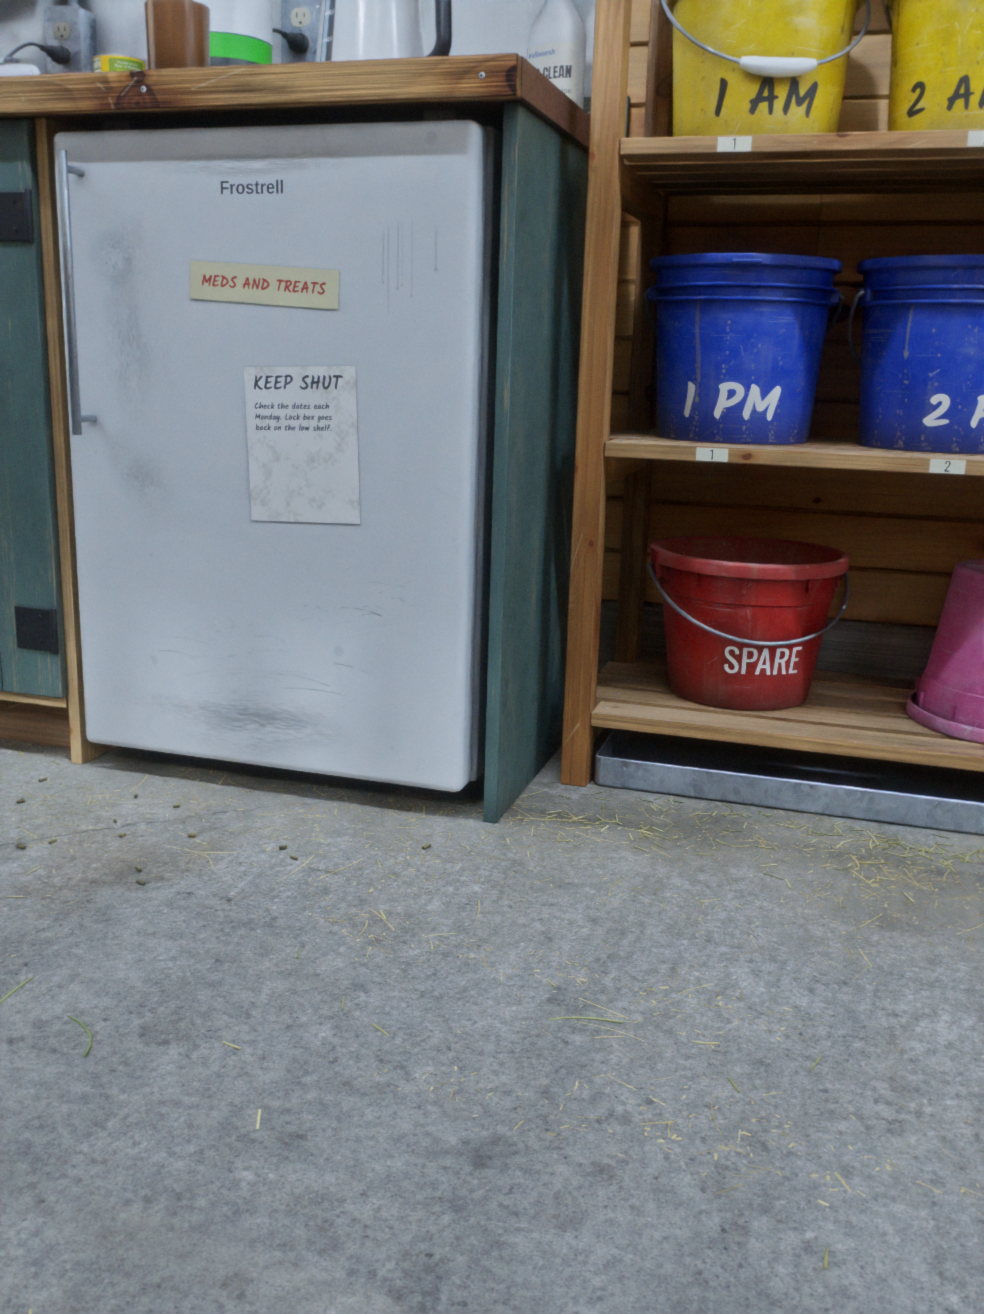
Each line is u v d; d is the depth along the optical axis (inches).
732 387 62.24
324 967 46.15
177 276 58.59
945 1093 39.25
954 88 56.51
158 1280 30.39
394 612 59.15
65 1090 38.05
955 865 57.45
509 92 51.08
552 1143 36.16
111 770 67.01
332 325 56.79
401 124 53.82
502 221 54.09
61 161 57.20
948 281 58.31
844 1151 36.19
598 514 62.84
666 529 77.78
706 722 64.27
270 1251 31.48
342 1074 39.32
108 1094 37.91
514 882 54.16
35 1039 40.80
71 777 65.74
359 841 58.22
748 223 72.38
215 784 65.32
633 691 69.92
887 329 60.95
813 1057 41.08
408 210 54.49
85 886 52.49
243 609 61.63
